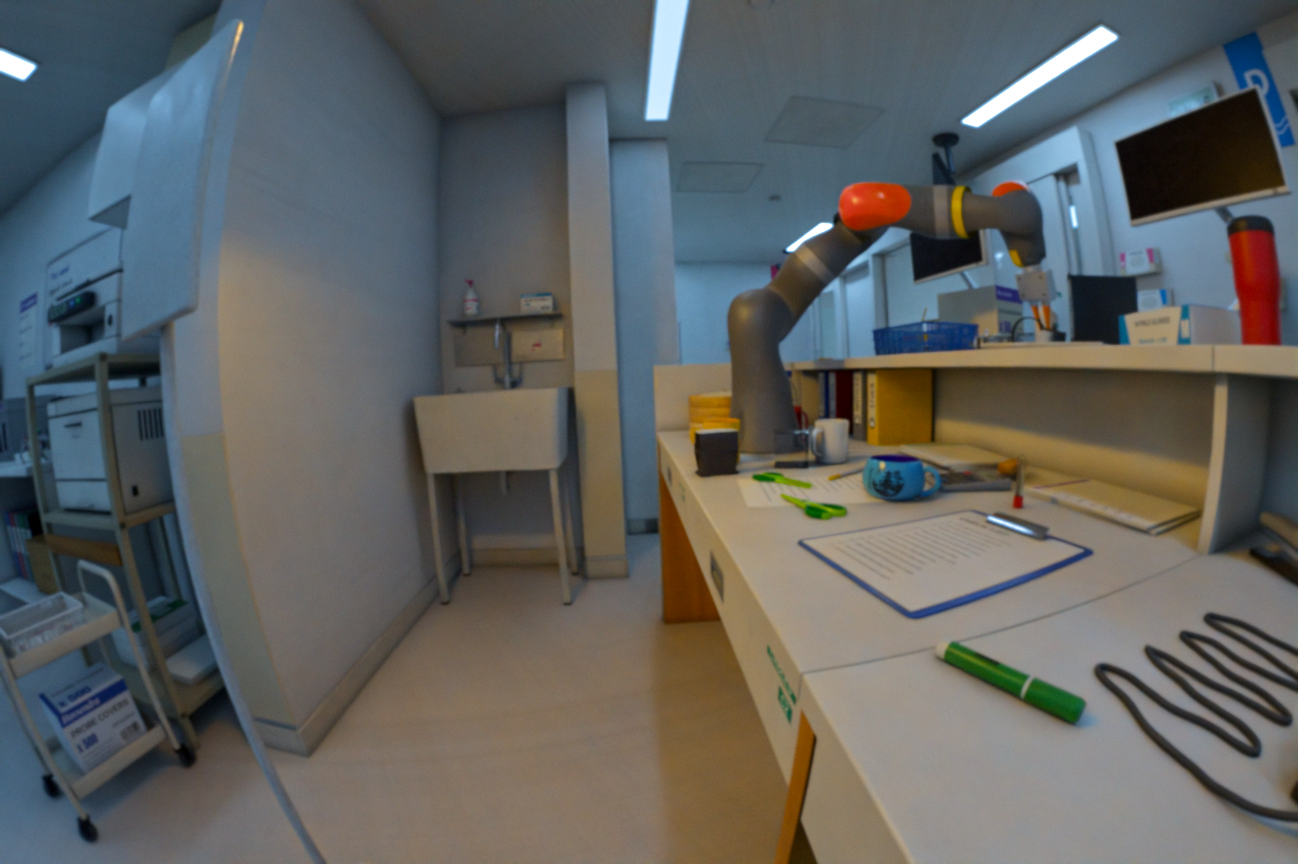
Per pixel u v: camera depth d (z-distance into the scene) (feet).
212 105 1.168
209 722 3.536
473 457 6.730
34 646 1.693
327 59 3.835
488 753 3.871
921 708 0.815
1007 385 3.154
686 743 3.999
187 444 3.053
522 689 4.942
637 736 4.142
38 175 3.913
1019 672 0.770
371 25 4.552
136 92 3.007
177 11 2.805
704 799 3.277
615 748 3.980
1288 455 0.842
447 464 6.743
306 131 3.798
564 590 7.059
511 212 7.958
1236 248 0.872
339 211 4.699
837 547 1.766
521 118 7.719
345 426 5.052
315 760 3.427
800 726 1.088
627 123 8.636
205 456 3.068
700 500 2.674
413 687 4.854
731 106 7.926
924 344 3.649
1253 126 0.882
